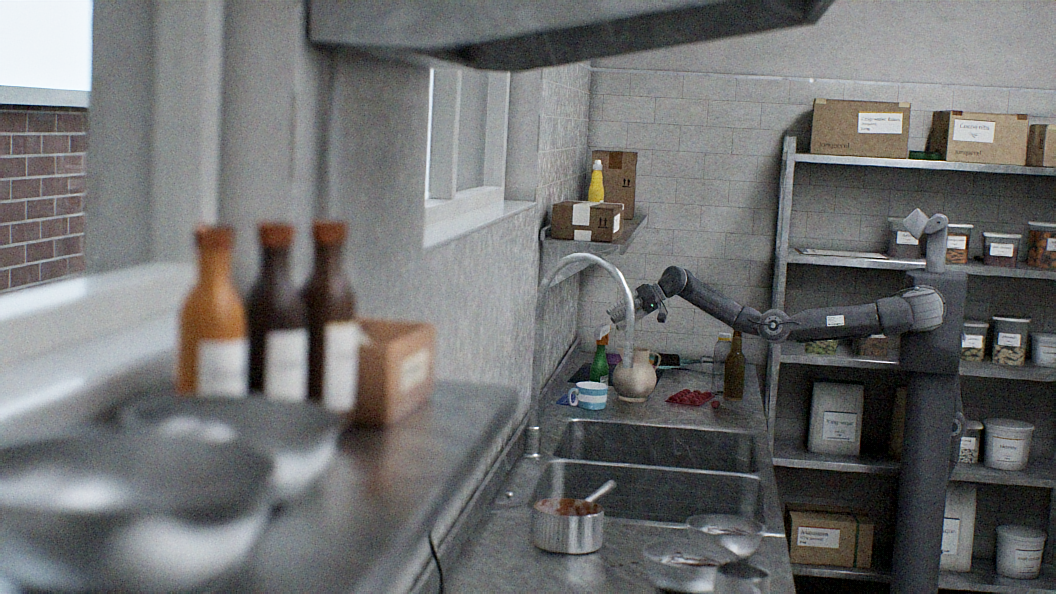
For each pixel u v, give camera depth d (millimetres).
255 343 1219
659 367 5430
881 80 5471
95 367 1208
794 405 5640
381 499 1080
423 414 1395
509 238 3574
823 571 5330
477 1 1659
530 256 4030
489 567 2907
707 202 5597
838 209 5537
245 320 1181
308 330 1274
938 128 5283
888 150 5176
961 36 5417
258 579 882
